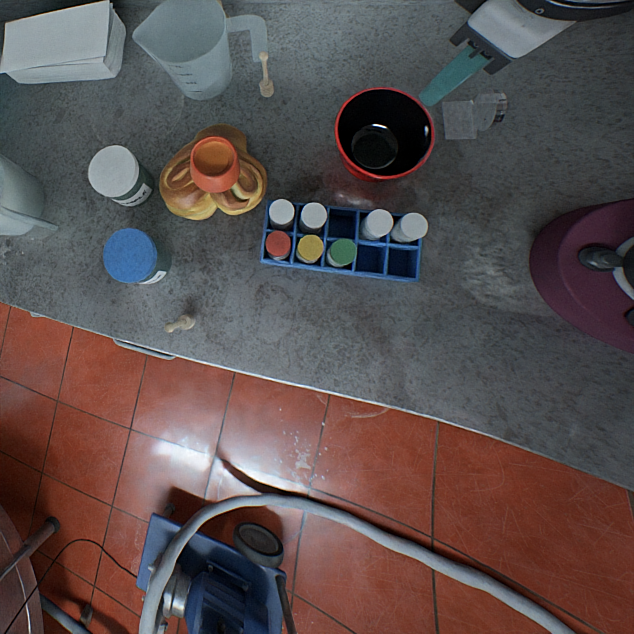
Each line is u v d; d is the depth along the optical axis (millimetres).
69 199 687
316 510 1096
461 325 427
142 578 1155
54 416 1550
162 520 1177
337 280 498
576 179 415
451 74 285
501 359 405
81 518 1406
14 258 706
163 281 593
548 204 419
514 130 447
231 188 551
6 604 1063
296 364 495
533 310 404
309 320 502
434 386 424
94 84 721
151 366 1449
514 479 974
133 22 719
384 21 540
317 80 565
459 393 413
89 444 1467
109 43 661
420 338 442
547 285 389
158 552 1156
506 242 426
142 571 1160
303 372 489
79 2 742
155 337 579
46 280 670
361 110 489
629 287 350
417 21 521
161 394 1410
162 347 571
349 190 516
